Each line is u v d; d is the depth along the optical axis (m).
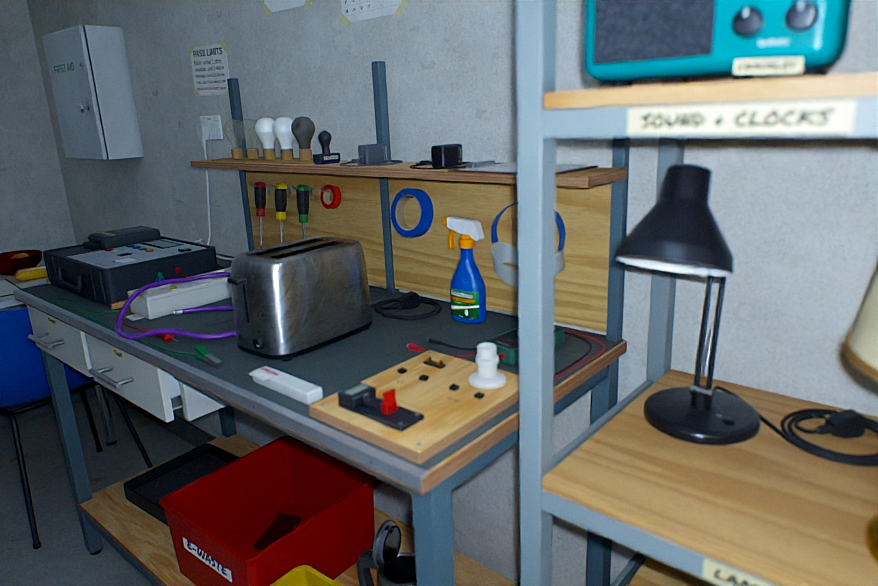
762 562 0.682
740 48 0.630
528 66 0.720
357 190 1.612
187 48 2.035
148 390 1.348
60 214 3.015
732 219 1.066
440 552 0.873
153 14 2.122
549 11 0.705
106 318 1.500
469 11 1.308
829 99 0.541
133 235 1.884
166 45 2.114
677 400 1.012
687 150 1.087
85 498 1.992
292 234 1.840
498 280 1.381
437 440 0.847
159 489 2.003
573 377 1.080
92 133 2.303
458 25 1.334
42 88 2.882
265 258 1.183
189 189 2.238
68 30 2.232
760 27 0.608
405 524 1.818
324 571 1.575
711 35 0.641
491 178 1.139
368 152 1.402
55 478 2.500
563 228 1.201
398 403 0.959
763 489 0.808
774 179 1.010
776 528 0.734
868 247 0.948
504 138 1.325
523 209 0.770
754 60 0.624
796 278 1.022
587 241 1.216
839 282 0.984
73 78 2.299
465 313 1.351
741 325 1.097
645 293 1.200
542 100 0.721
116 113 2.305
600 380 1.201
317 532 1.530
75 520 2.229
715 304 1.118
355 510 1.628
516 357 1.116
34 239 2.948
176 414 2.775
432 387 1.009
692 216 0.730
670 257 0.710
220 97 1.977
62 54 2.312
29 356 2.021
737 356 1.114
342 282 1.257
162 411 1.325
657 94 0.635
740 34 0.613
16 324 1.968
